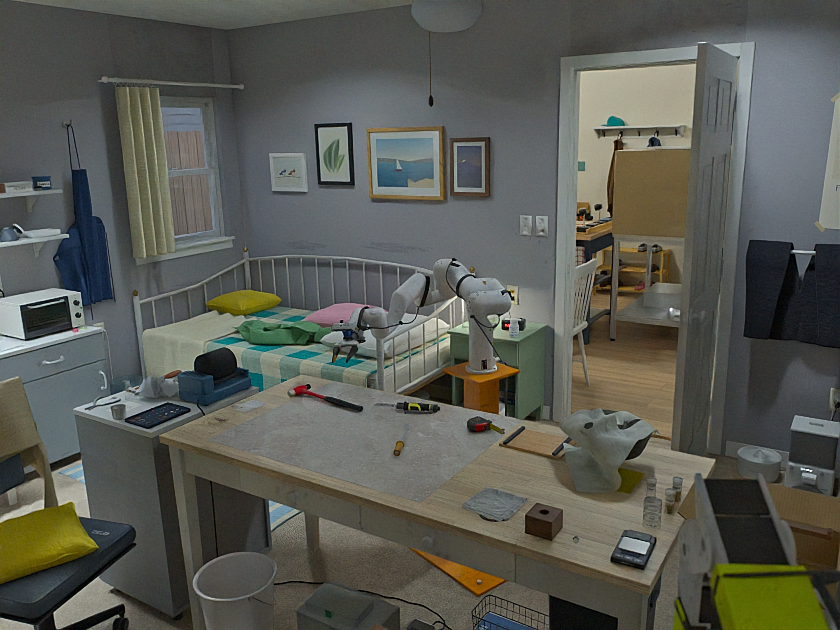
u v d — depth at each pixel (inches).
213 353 105.23
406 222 180.86
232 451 87.66
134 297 181.70
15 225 151.29
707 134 114.31
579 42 148.02
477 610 103.70
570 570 63.85
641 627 62.61
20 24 152.28
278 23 188.68
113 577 107.38
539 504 69.53
